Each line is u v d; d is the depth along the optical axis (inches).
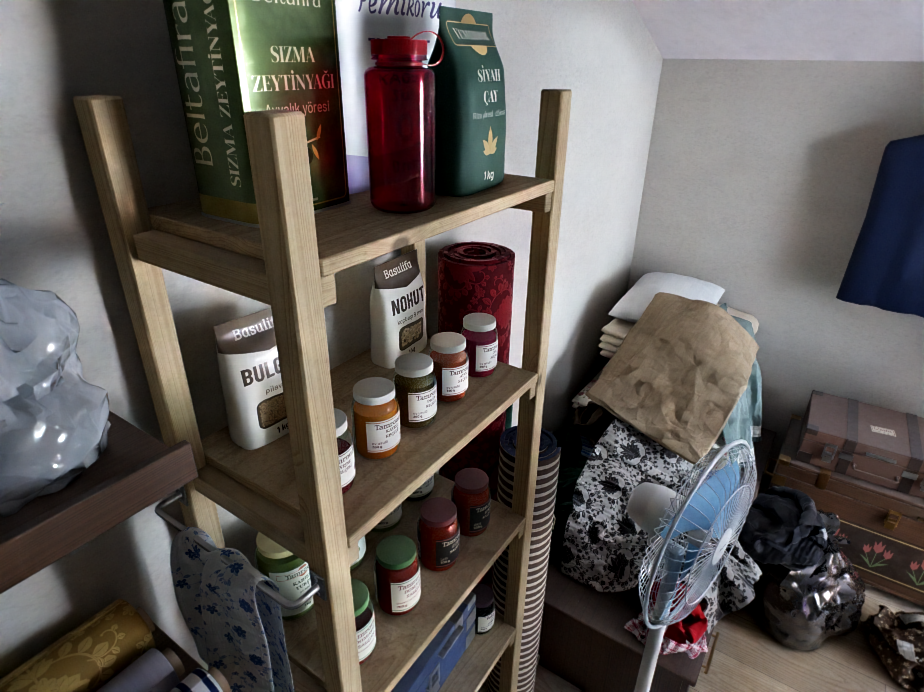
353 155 32.89
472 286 49.64
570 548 72.57
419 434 37.80
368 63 32.17
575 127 72.57
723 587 65.59
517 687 68.11
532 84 61.03
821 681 75.20
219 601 31.41
